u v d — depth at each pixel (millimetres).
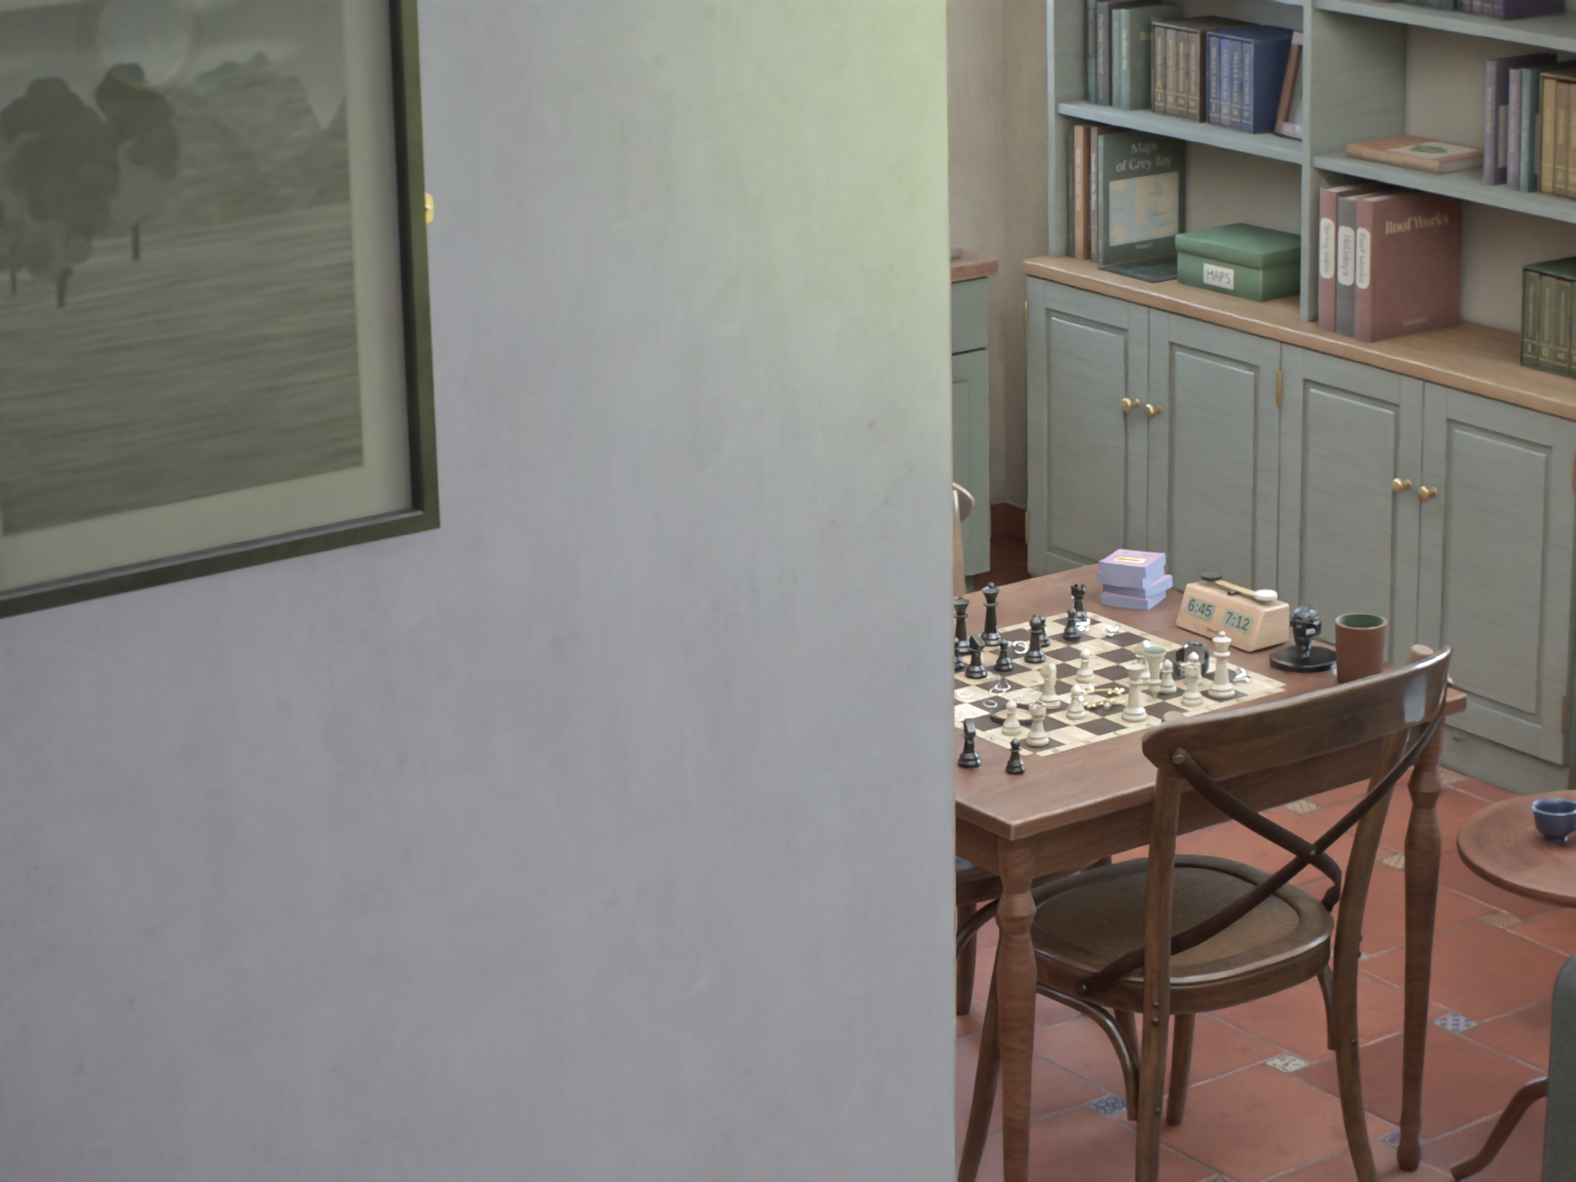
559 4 2868
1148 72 7616
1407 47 7189
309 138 2761
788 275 3058
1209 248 7454
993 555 8458
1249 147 7252
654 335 2995
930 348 3163
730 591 3100
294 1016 2946
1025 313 7825
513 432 2938
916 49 3079
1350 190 7054
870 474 3157
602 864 3089
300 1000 2946
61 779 2774
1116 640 5445
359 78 2774
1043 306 7779
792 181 3038
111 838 2811
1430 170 6923
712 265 3011
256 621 2841
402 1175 3045
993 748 5008
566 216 2919
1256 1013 5971
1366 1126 5225
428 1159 3056
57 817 2779
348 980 2968
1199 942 4921
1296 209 7548
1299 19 7427
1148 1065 4957
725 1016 3205
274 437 2805
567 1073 3120
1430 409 6882
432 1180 3064
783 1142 3278
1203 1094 5680
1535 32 6571
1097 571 5779
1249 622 5382
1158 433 7550
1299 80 7274
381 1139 3024
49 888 2789
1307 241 7159
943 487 3207
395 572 2905
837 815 3225
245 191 2741
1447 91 7123
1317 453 7168
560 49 2878
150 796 2823
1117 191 7706
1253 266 7365
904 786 3261
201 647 2818
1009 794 4837
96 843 2804
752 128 3002
